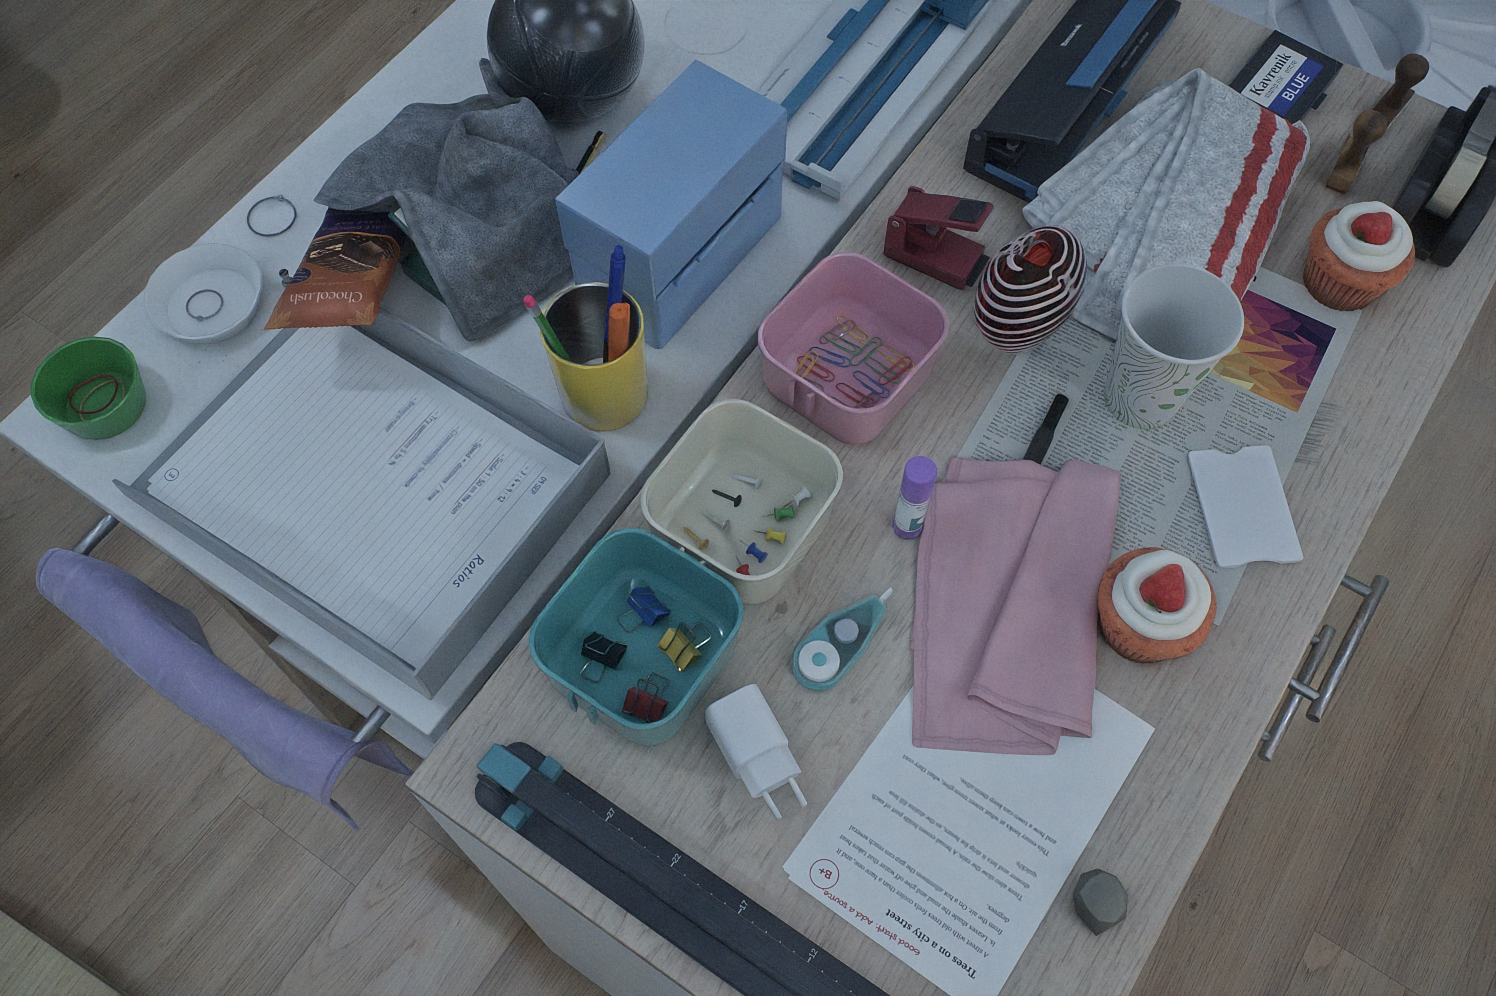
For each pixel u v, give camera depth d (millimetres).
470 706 871
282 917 1543
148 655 988
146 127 2088
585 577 867
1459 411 1859
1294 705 1037
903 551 923
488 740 861
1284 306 1016
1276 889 1561
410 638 906
